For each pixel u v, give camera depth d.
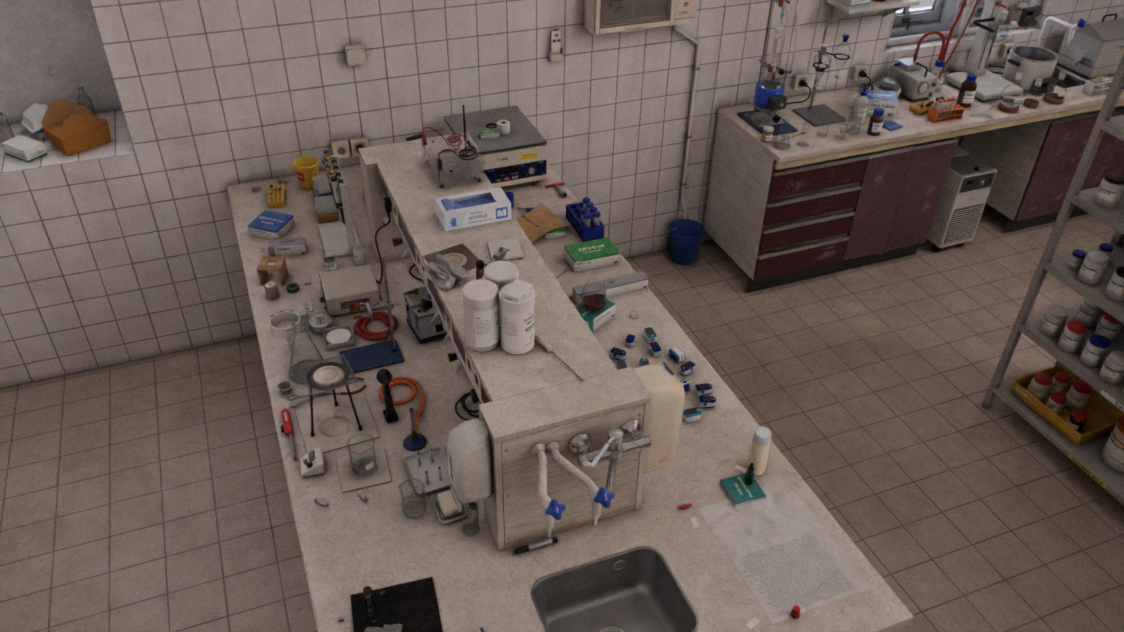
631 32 4.594
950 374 4.643
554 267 3.749
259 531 3.750
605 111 4.804
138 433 4.189
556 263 3.773
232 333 4.725
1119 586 3.617
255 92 4.060
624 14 4.363
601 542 2.617
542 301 2.786
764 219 4.849
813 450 4.188
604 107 4.788
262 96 4.080
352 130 4.333
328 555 2.561
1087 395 4.169
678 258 5.380
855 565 2.570
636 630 2.563
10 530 3.728
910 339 4.870
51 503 3.846
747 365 4.669
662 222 5.396
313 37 4.016
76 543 3.682
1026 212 5.649
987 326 4.977
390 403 2.962
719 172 5.191
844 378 4.601
